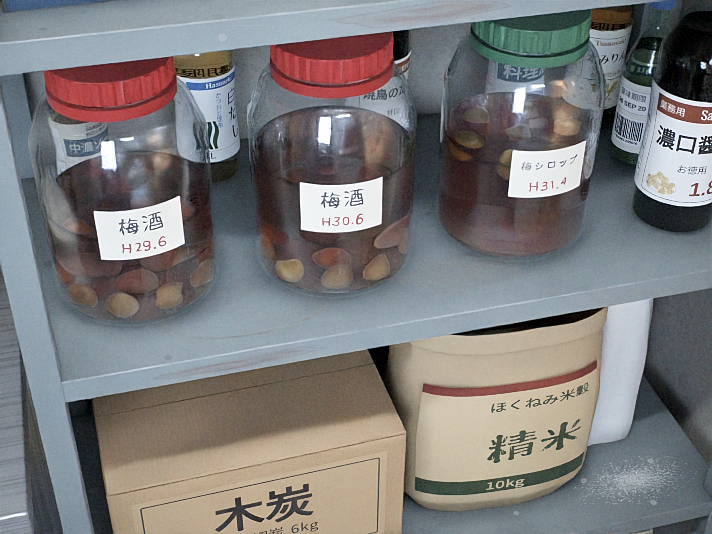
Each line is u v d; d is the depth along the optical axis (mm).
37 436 1684
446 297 1253
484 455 1481
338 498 1433
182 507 1359
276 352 1191
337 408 1428
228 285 1269
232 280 1276
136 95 1069
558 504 1579
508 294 1259
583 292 1265
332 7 973
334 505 1439
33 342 1094
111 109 1070
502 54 1176
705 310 1681
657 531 1958
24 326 1080
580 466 1586
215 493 1361
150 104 1084
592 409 1503
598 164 1489
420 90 1579
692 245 1338
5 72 926
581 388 1460
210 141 1397
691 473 1628
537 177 1224
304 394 1448
